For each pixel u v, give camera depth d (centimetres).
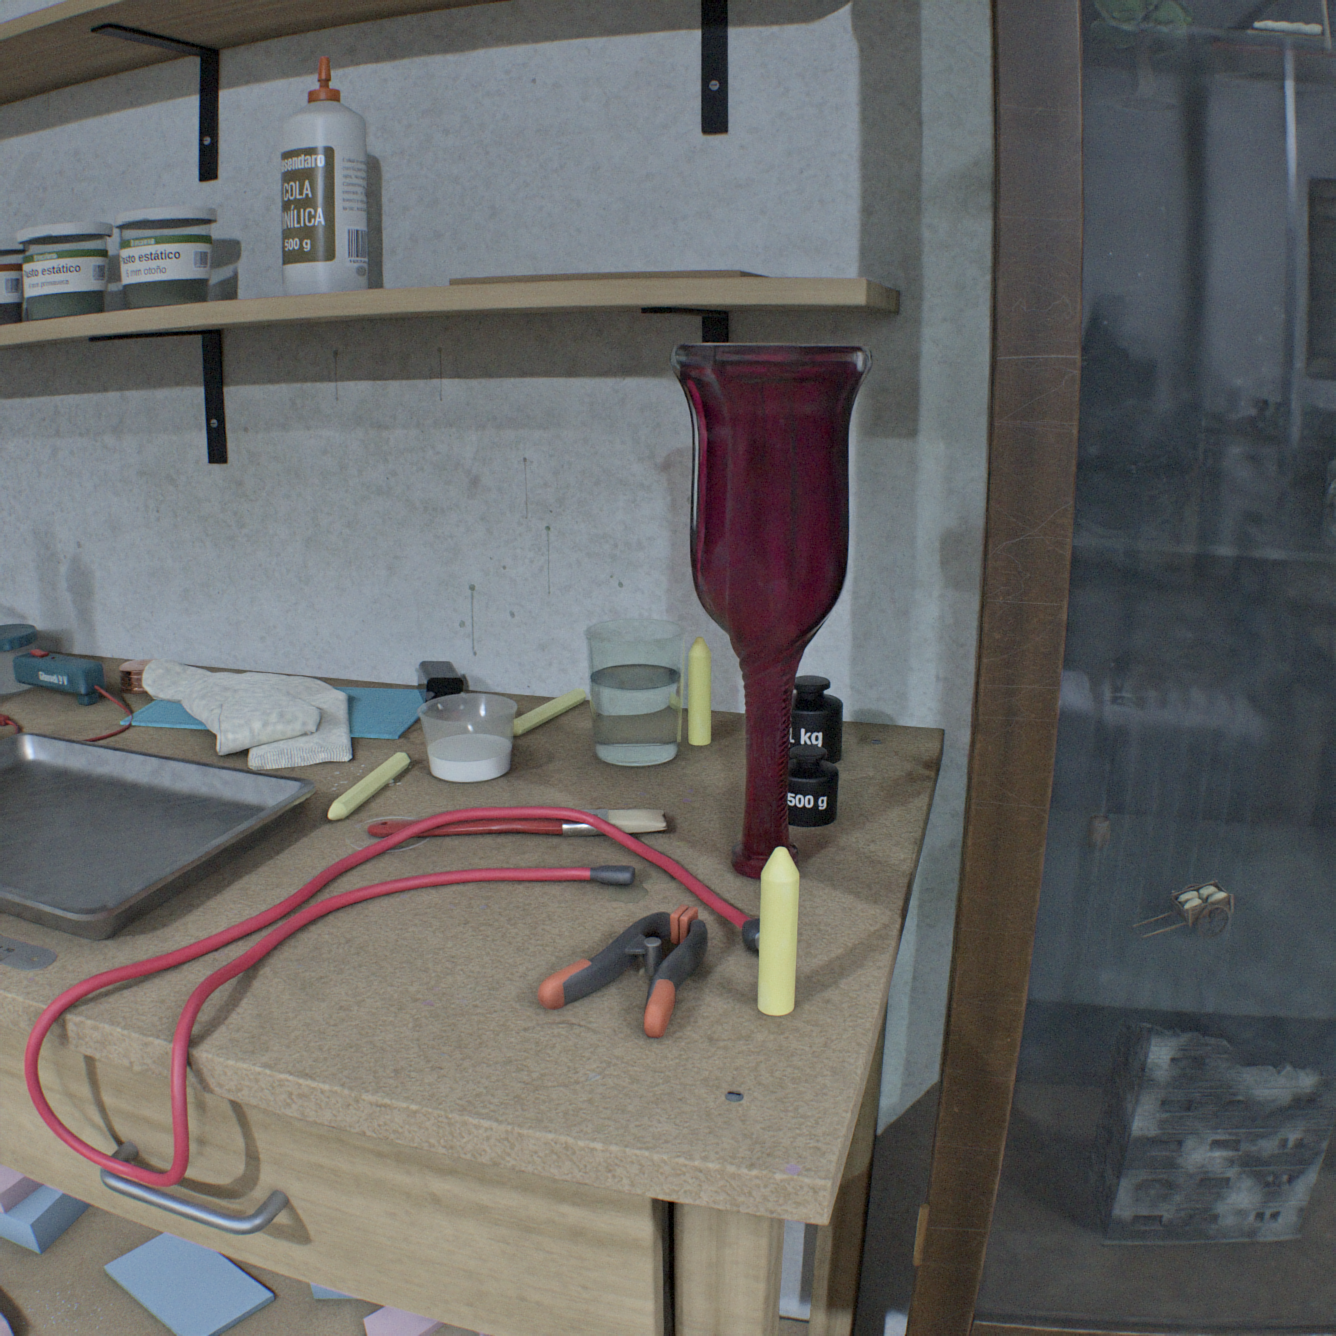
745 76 91.9
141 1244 124.6
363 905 69.6
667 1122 49.9
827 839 79.2
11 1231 120.1
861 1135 105.5
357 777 90.1
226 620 118.8
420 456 108.3
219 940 63.6
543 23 95.0
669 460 102.1
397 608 112.9
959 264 91.5
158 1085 57.0
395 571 111.9
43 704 107.1
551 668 110.1
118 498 119.0
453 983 61.2
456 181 100.7
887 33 88.0
